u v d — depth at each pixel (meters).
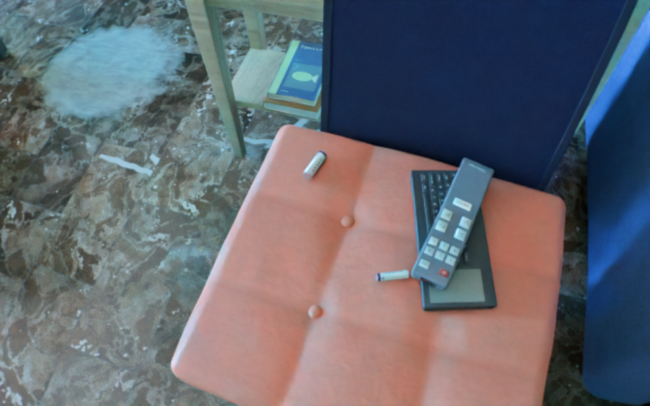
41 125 1.340
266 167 0.742
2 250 1.127
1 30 1.611
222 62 0.959
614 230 0.880
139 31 1.539
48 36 1.564
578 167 1.206
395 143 0.786
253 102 1.078
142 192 1.203
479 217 0.660
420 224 0.657
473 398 0.555
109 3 1.639
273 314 0.624
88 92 1.399
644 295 0.706
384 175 0.723
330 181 0.721
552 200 0.691
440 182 0.689
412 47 0.640
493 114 0.683
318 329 0.614
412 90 0.696
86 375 0.967
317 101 1.038
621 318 0.763
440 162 0.741
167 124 1.316
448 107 0.699
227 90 1.025
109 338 1.010
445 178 0.692
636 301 0.727
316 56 1.084
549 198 0.693
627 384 0.724
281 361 0.591
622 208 0.861
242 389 0.571
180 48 1.480
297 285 0.649
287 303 0.641
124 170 1.241
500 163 0.749
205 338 0.606
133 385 0.957
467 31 0.596
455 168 0.733
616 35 0.527
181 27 1.536
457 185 0.662
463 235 0.620
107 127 1.322
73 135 1.313
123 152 1.272
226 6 0.818
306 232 0.683
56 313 1.040
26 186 1.227
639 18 0.554
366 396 0.559
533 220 0.674
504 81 0.635
